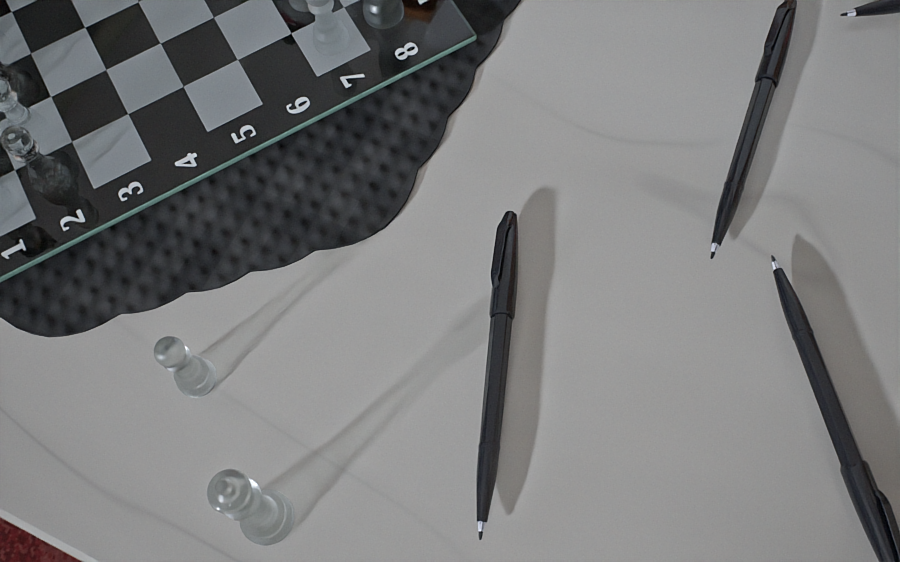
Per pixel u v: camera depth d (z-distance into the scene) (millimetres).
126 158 490
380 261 474
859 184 474
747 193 476
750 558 414
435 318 462
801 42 505
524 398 445
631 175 483
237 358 460
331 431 445
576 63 508
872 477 413
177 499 437
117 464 445
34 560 878
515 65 510
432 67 509
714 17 514
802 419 434
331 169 491
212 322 467
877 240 463
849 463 416
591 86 503
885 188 472
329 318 465
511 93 504
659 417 438
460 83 505
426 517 428
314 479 437
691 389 442
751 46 506
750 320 452
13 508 440
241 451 444
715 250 458
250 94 500
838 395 437
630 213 475
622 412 440
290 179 490
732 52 505
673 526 421
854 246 462
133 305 470
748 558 414
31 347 468
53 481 444
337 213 482
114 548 431
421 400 447
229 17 518
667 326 453
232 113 496
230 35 514
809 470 426
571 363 450
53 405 457
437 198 485
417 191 487
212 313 469
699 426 436
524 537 423
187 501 437
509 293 452
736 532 418
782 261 462
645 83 502
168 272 475
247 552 427
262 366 458
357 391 451
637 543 419
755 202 474
